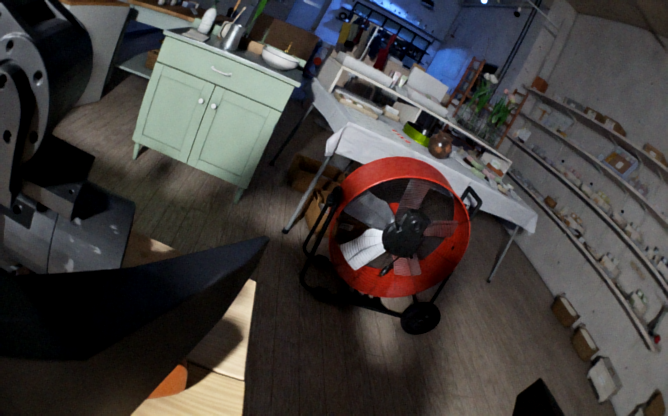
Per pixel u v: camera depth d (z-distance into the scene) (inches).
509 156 200.54
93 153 65.66
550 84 178.35
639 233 89.47
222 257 2.59
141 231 56.47
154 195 66.66
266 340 51.36
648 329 69.69
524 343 85.25
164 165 77.48
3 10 2.24
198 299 2.16
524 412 2.95
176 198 69.86
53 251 4.89
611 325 92.39
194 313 2.24
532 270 146.24
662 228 81.68
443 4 289.34
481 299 96.84
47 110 3.66
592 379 78.41
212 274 2.34
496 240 155.15
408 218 59.29
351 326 63.37
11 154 3.41
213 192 78.91
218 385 12.34
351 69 84.66
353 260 68.79
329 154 68.66
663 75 86.45
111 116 82.55
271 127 70.54
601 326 97.40
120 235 5.86
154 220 60.74
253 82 66.01
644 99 101.76
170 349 2.17
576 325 110.90
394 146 73.55
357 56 155.34
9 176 3.55
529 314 103.62
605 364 76.93
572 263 127.78
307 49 229.01
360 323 65.24
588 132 140.03
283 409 41.44
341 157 143.92
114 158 68.80
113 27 73.00
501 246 151.42
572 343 99.04
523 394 3.21
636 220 98.00
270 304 58.70
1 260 4.54
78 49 4.53
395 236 60.57
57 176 4.95
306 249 78.23
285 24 211.20
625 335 82.66
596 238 118.59
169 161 80.01
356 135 70.26
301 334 56.01
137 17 85.86
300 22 297.22
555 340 95.54
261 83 66.23
